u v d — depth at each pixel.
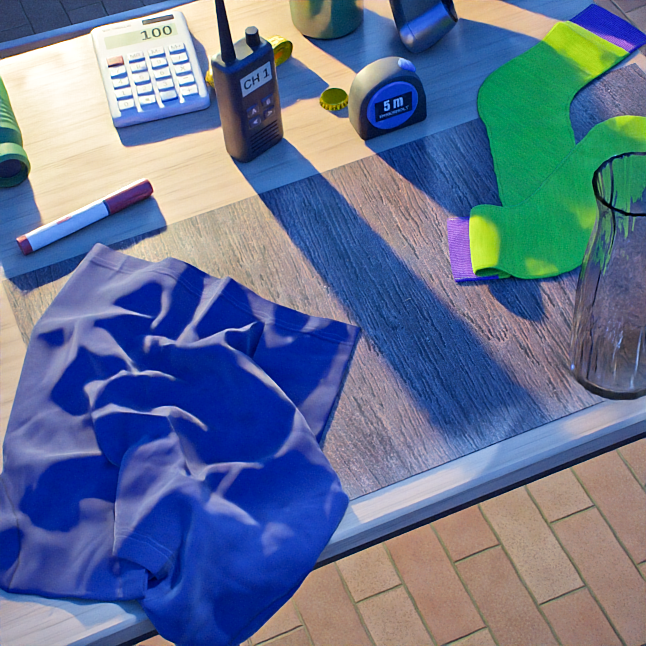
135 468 1.100
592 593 1.862
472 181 1.322
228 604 1.062
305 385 1.173
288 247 1.284
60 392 1.185
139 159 1.380
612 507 1.946
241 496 1.099
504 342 1.190
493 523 1.943
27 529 1.100
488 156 1.343
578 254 1.247
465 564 1.904
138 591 1.045
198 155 1.378
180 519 1.064
